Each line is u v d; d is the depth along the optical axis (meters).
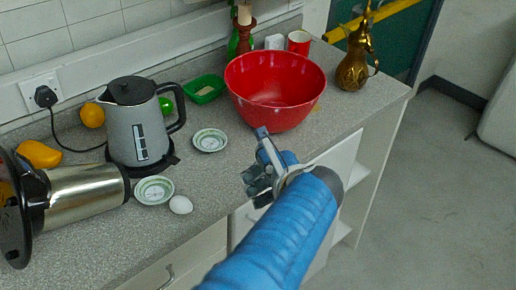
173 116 1.380
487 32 2.719
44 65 1.153
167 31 1.317
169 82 1.150
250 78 1.411
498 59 2.741
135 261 1.016
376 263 2.116
